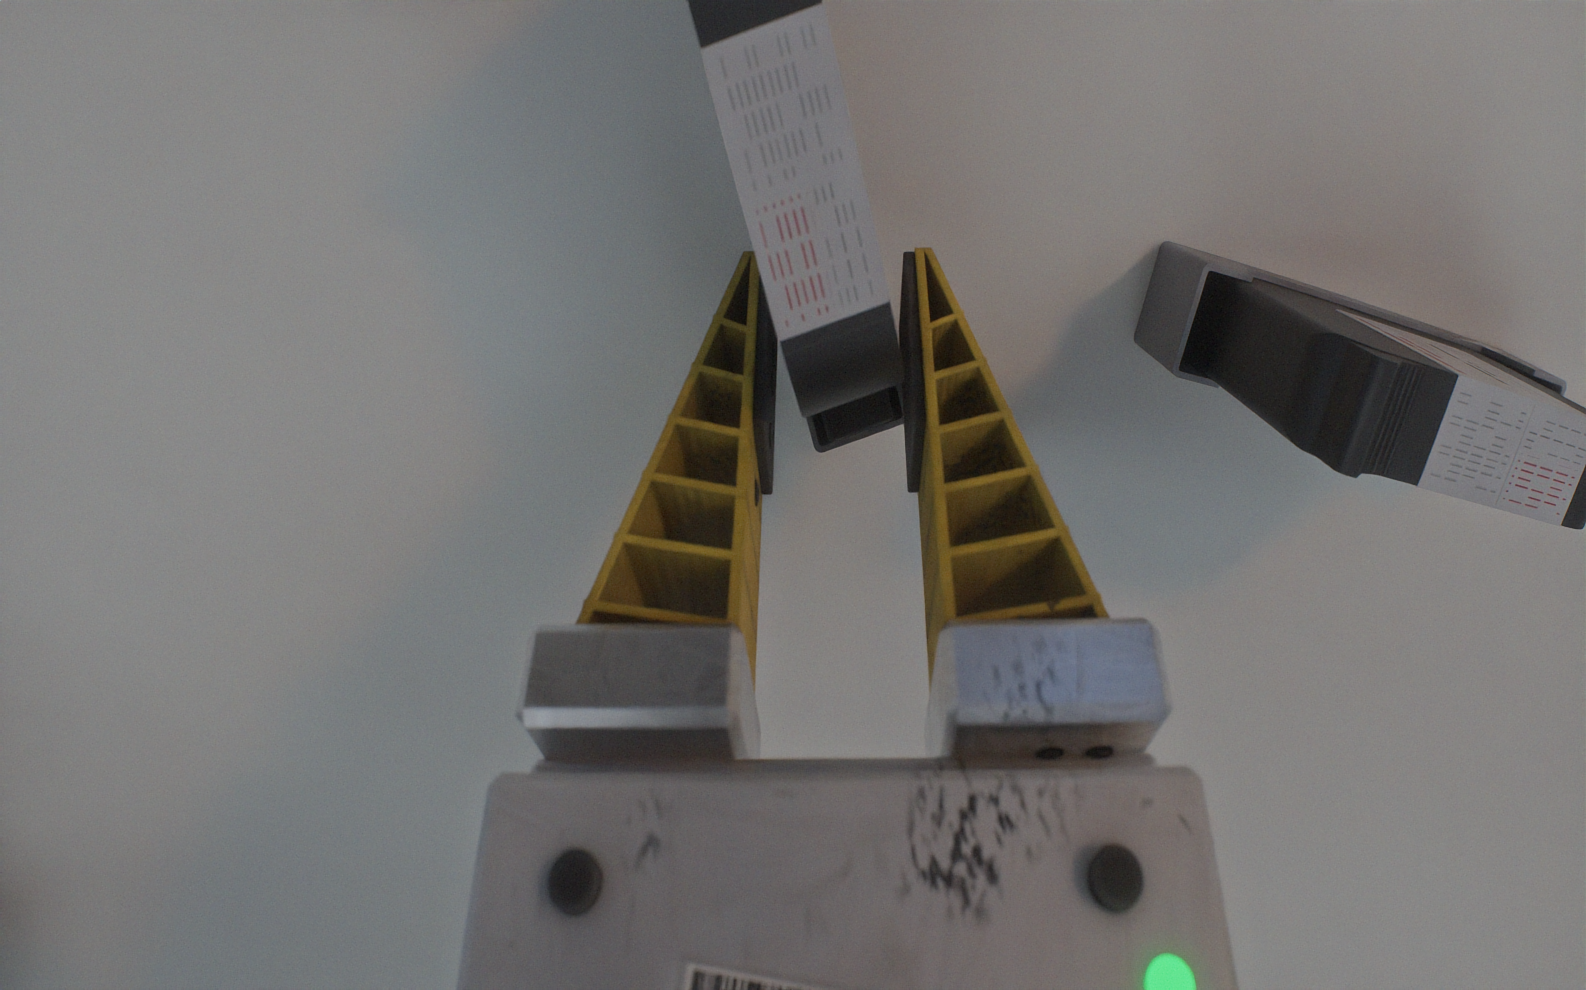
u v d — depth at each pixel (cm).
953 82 16.8
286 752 20.7
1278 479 20.0
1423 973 26.1
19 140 15.8
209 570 19.0
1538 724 23.1
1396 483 20.2
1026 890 9.5
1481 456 13.8
